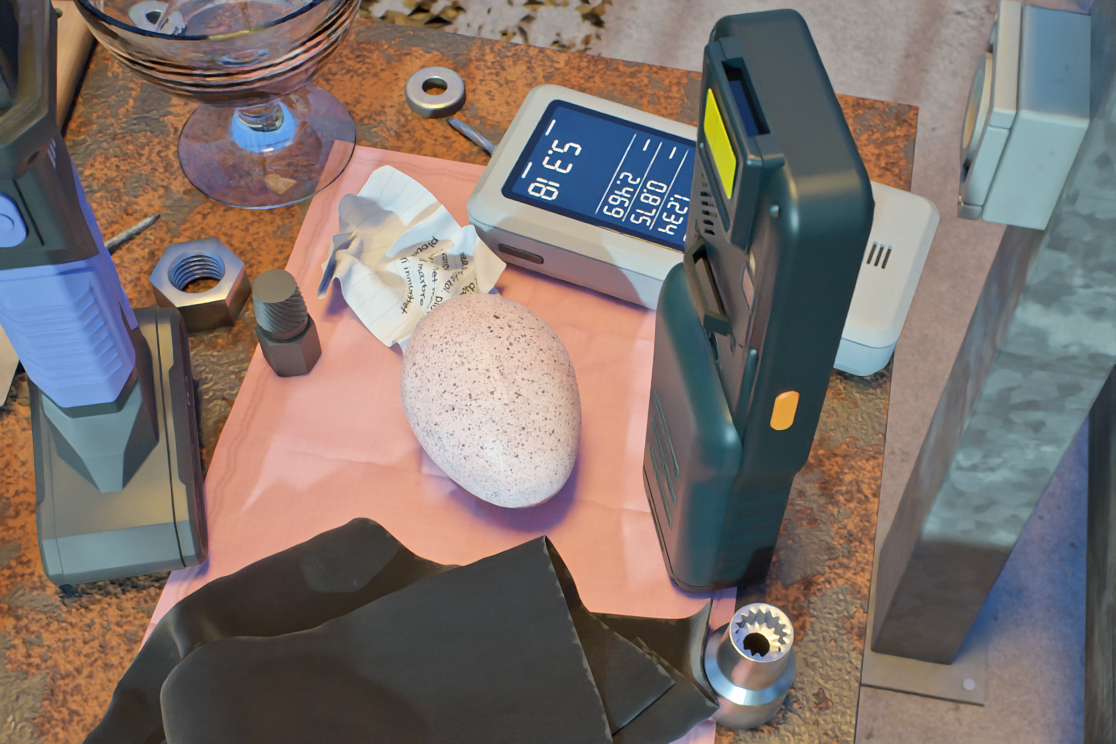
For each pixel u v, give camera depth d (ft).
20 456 1.715
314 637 1.554
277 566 1.603
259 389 1.776
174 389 1.635
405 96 2.023
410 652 1.568
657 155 1.869
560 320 1.850
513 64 2.080
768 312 1.189
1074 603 4.293
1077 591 4.314
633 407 1.791
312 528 1.684
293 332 1.724
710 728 1.585
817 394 1.301
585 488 1.726
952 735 4.063
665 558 1.663
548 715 1.537
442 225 1.861
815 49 1.174
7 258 1.337
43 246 1.333
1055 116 2.446
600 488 1.729
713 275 1.342
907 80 5.349
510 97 2.047
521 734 1.525
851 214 1.105
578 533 1.698
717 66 1.146
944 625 3.950
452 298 1.663
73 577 1.585
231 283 1.792
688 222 1.388
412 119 2.016
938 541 3.588
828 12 5.509
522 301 1.863
